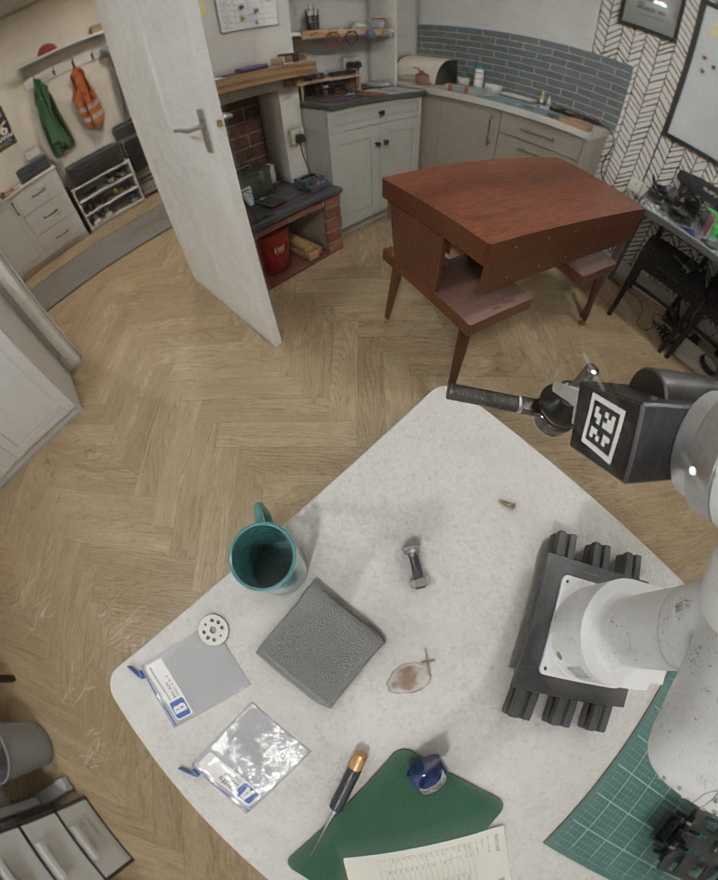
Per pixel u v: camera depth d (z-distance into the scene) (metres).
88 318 1.922
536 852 0.218
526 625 0.394
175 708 0.352
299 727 0.346
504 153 1.587
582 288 1.831
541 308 1.732
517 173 1.077
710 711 0.098
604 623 0.280
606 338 1.618
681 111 0.898
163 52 0.628
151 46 0.631
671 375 0.164
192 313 1.826
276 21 0.960
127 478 1.336
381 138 1.682
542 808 0.257
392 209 1.105
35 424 1.324
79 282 2.177
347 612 0.408
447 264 1.242
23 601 1.044
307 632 0.401
